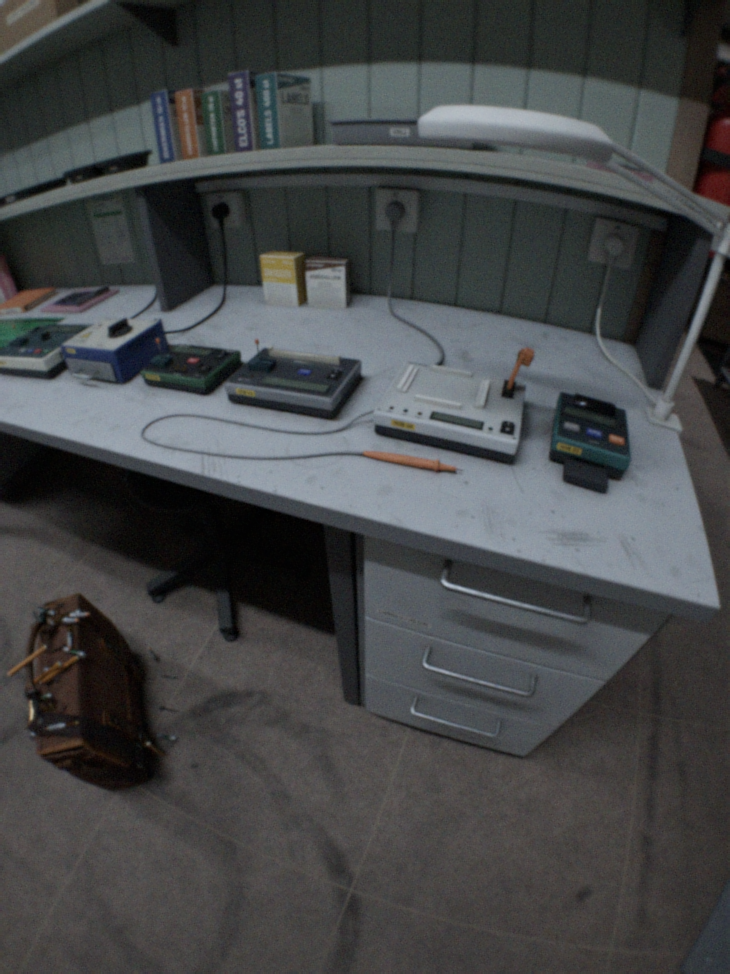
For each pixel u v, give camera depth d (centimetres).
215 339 80.2
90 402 66.2
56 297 115.5
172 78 69.2
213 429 59.0
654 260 67.7
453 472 52.1
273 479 51.7
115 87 72.2
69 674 78.0
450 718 84.2
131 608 125.7
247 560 129.5
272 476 52.0
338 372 61.0
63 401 67.2
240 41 61.1
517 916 69.3
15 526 149.7
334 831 84.8
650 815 80.9
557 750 95.5
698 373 235.6
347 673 92.0
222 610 117.1
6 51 51.6
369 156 57.0
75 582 131.9
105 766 76.6
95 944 61.6
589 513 47.2
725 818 76.1
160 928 66.7
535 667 60.5
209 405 63.4
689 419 196.9
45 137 84.8
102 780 80.4
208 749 97.5
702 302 46.7
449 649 64.8
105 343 67.4
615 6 39.4
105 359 66.8
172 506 93.2
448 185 71.5
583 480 49.1
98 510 155.4
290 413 61.2
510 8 45.9
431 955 65.0
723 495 157.2
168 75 68.7
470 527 46.1
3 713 98.3
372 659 76.2
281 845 82.3
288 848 81.9
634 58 44.7
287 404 60.0
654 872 71.1
